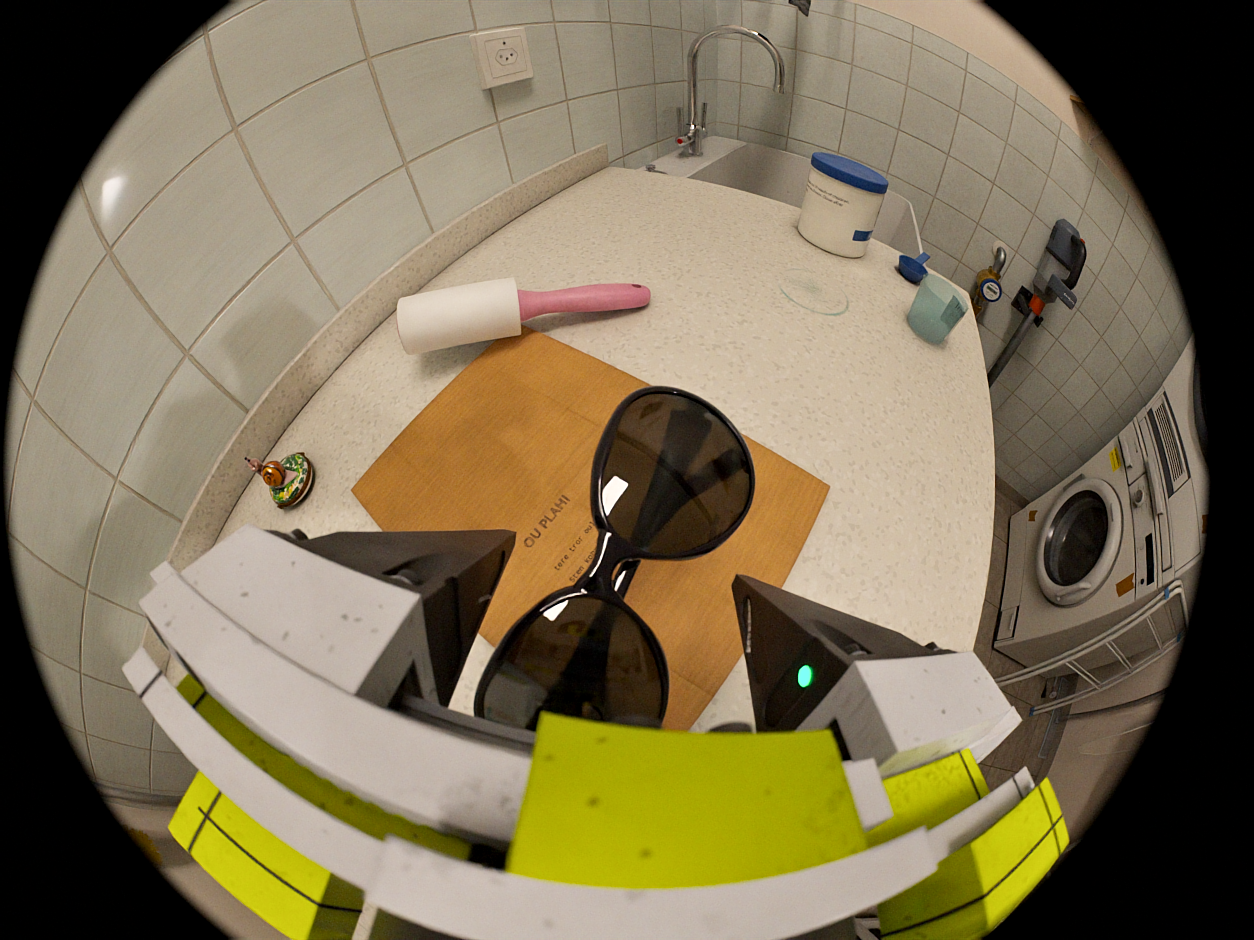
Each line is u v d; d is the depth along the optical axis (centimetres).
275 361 27.6
